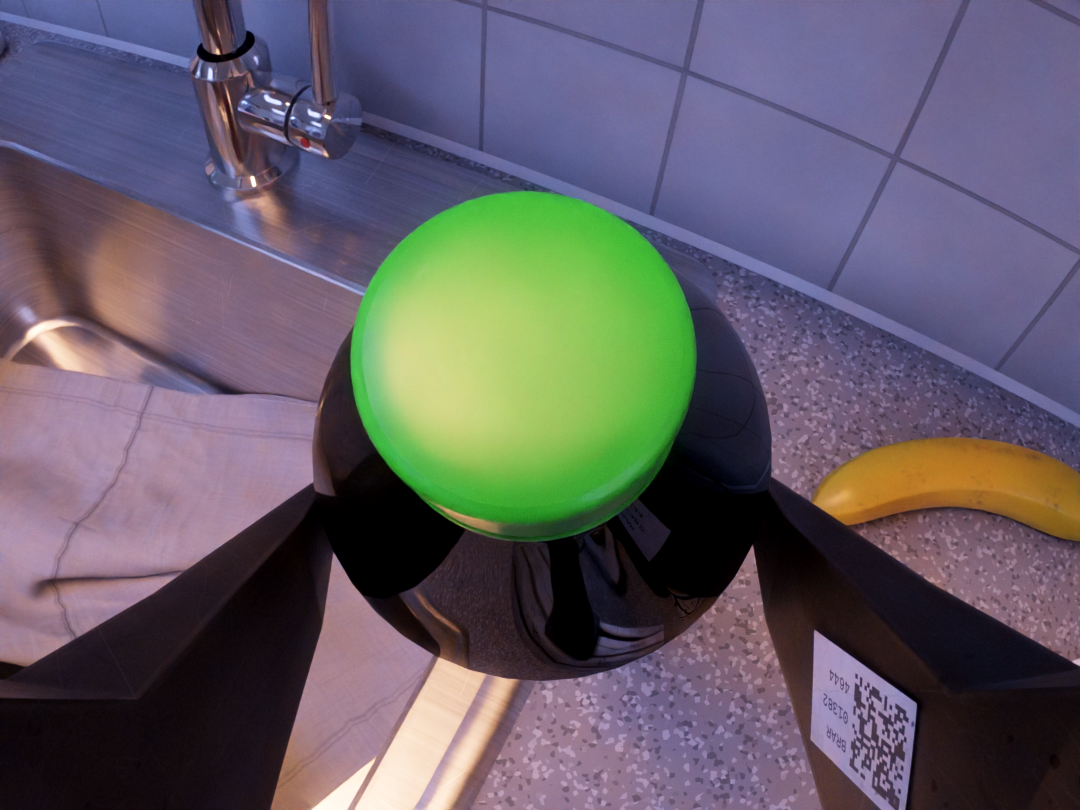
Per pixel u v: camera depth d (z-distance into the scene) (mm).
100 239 488
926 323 403
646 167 412
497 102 420
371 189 439
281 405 530
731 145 377
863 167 351
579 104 398
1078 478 343
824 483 347
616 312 70
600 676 320
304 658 112
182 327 524
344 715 461
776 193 387
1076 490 339
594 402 68
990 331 384
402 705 467
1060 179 300
